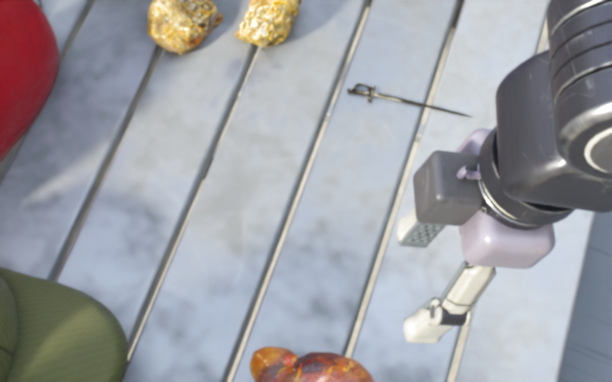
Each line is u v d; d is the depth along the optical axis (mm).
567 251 838
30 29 858
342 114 898
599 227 981
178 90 910
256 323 810
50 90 902
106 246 841
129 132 890
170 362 796
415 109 900
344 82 913
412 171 872
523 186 449
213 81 914
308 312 814
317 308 816
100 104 903
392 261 834
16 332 772
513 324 809
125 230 848
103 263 834
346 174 871
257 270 831
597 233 978
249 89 910
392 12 947
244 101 904
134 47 931
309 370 744
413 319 580
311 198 860
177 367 794
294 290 823
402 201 859
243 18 945
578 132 404
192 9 920
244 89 910
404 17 945
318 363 746
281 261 834
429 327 568
